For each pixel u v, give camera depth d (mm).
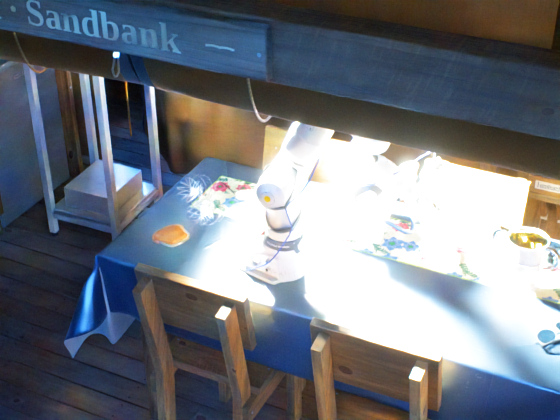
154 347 3120
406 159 4462
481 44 1168
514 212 3440
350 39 1208
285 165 2934
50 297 4317
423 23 1244
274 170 2909
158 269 2988
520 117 1157
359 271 3138
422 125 1349
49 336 4091
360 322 2917
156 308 3058
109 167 4344
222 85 1472
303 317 2947
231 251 3240
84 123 5251
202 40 1288
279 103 1444
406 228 3342
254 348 3107
